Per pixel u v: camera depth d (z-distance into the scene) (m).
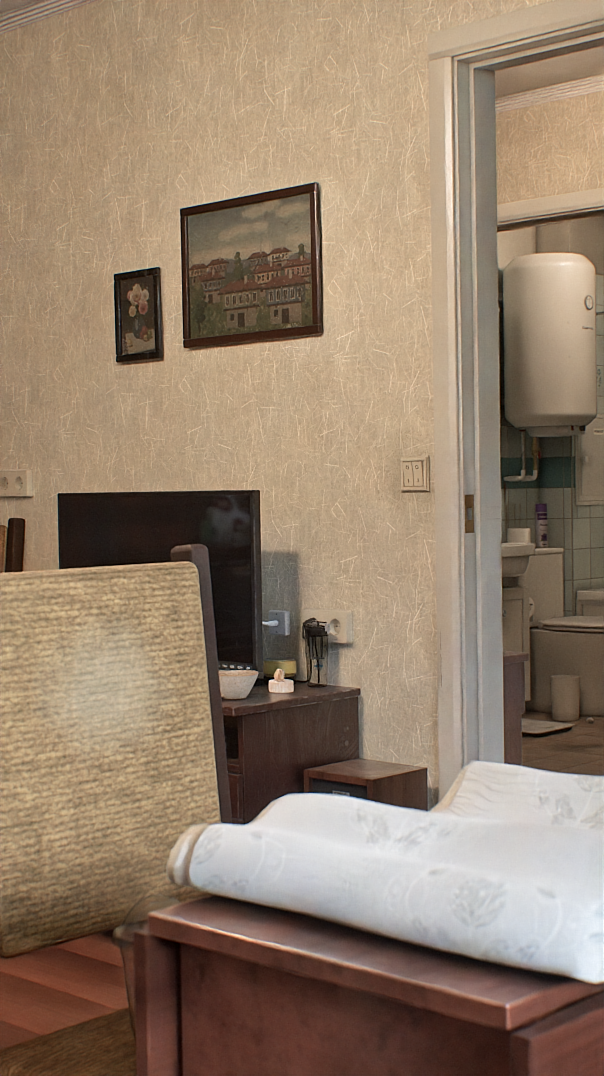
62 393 4.516
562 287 7.425
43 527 4.599
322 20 3.786
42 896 1.825
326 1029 1.198
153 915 1.289
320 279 3.806
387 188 3.668
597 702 7.449
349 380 3.770
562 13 3.308
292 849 1.272
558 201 5.569
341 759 3.722
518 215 5.689
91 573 1.931
